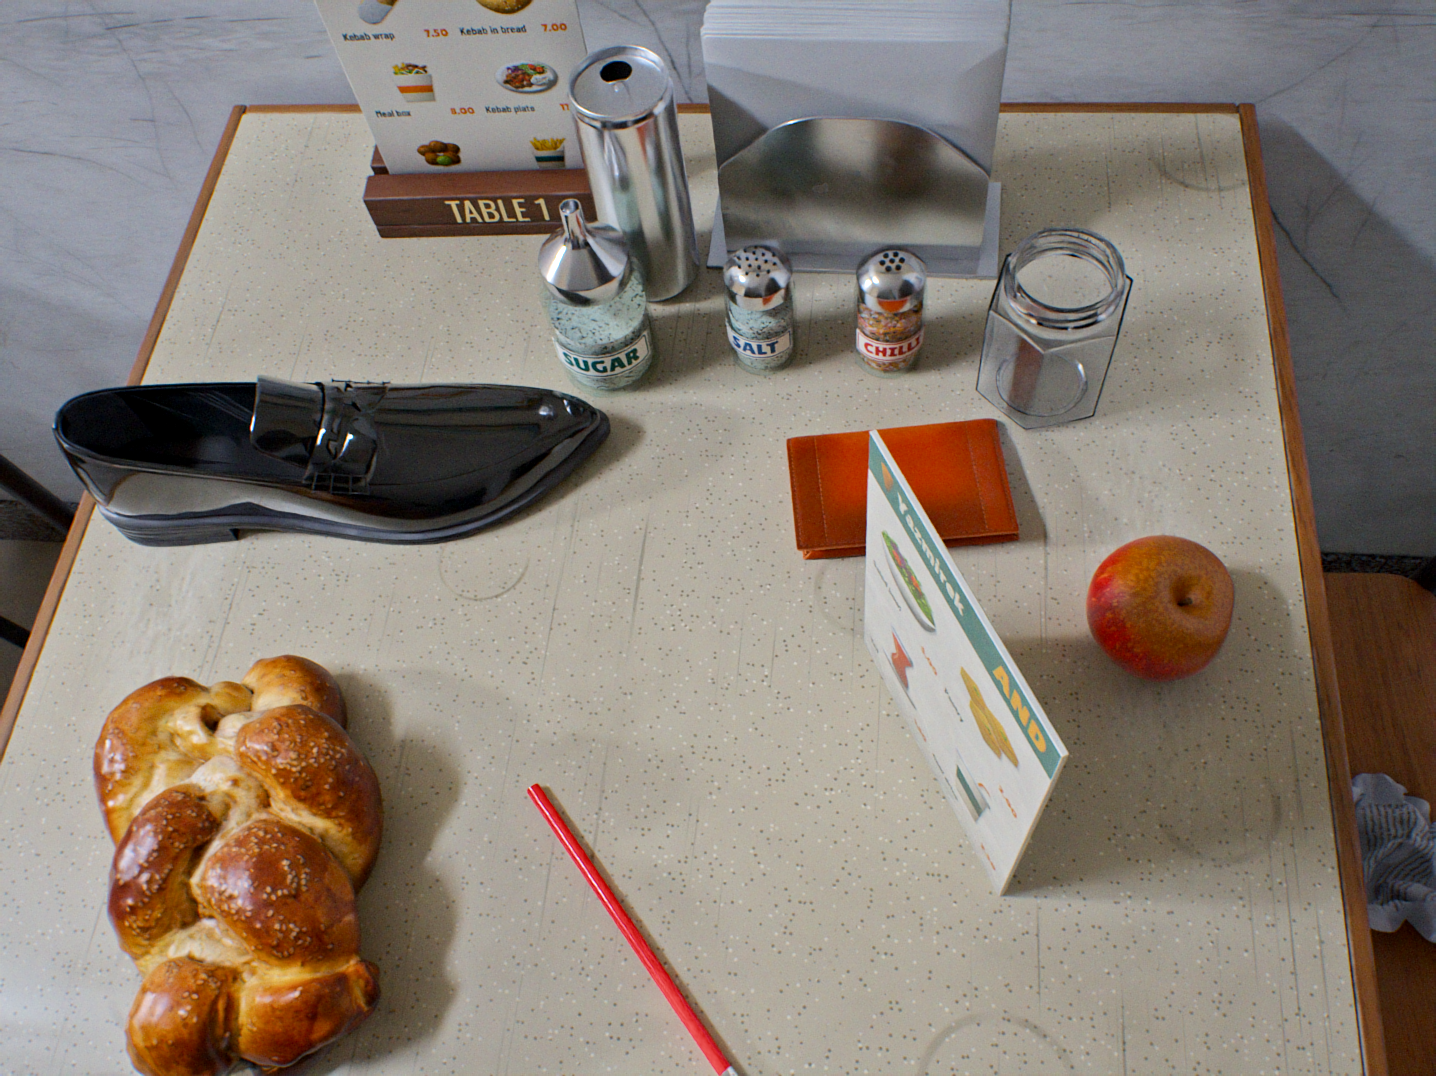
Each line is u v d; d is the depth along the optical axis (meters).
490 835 0.652
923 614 0.533
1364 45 0.810
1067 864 0.619
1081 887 0.613
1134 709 0.652
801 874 0.628
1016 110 0.858
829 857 0.631
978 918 0.610
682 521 0.730
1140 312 0.770
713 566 0.714
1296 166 0.906
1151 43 0.826
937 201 0.754
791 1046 0.591
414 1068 0.602
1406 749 0.928
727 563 0.714
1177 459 0.719
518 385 0.744
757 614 0.697
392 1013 0.614
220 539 0.748
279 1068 0.588
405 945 0.629
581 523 0.735
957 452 0.716
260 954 0.576
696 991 0.606
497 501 0.724
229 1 0.866
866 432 0.738
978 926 0.609
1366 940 0.590
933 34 0.662
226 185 0.892
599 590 0.713
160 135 0.988
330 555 0.740
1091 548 0.698
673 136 0.701
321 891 0.586
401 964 0.625
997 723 0.491
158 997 0.567
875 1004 0.596
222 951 0.590
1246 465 0.713
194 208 0.885
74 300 1.194
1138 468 0.719
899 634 0.592
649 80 0.685
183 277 0.855
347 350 0.812
